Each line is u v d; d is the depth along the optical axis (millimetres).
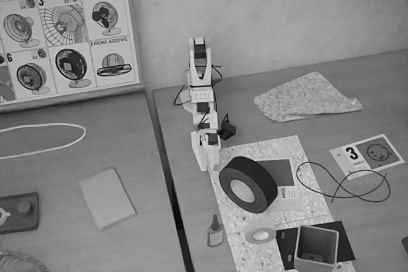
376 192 1548
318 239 1394
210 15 1647
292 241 1448
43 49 1524
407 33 1863
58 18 1494
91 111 1734
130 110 1736
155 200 1534
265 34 1739
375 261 1421
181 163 1611
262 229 1401
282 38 1765
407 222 1490
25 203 1498
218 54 1755
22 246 1449
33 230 1478
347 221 1492
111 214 1493
